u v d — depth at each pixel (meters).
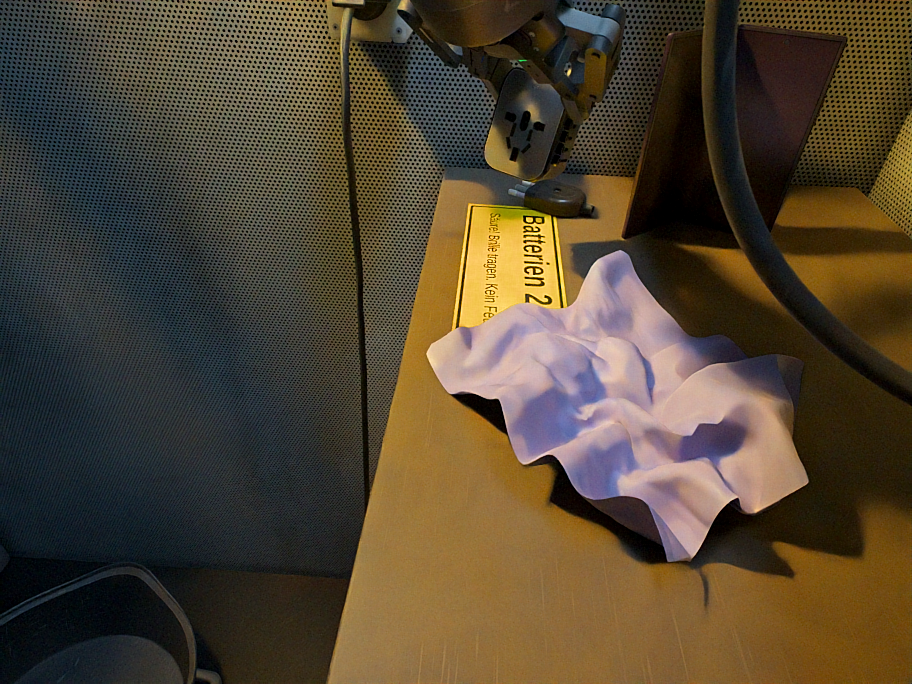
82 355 0.860
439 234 0.525
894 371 0.095
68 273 0.777
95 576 1.034
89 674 1.014
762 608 0.268
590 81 0.354
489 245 0.512
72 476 1.023
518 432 0.305
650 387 0.357
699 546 0.282
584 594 0.269
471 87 0.607
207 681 0.911
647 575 0.277
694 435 0.301
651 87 0.596
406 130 0.637
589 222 0.552
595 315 0.399
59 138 0.671
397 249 0.722
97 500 1.058
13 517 1.103
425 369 0.383
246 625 1.085
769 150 0.494
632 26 0.566
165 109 0.643
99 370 0.875
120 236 0.739
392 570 0.274
